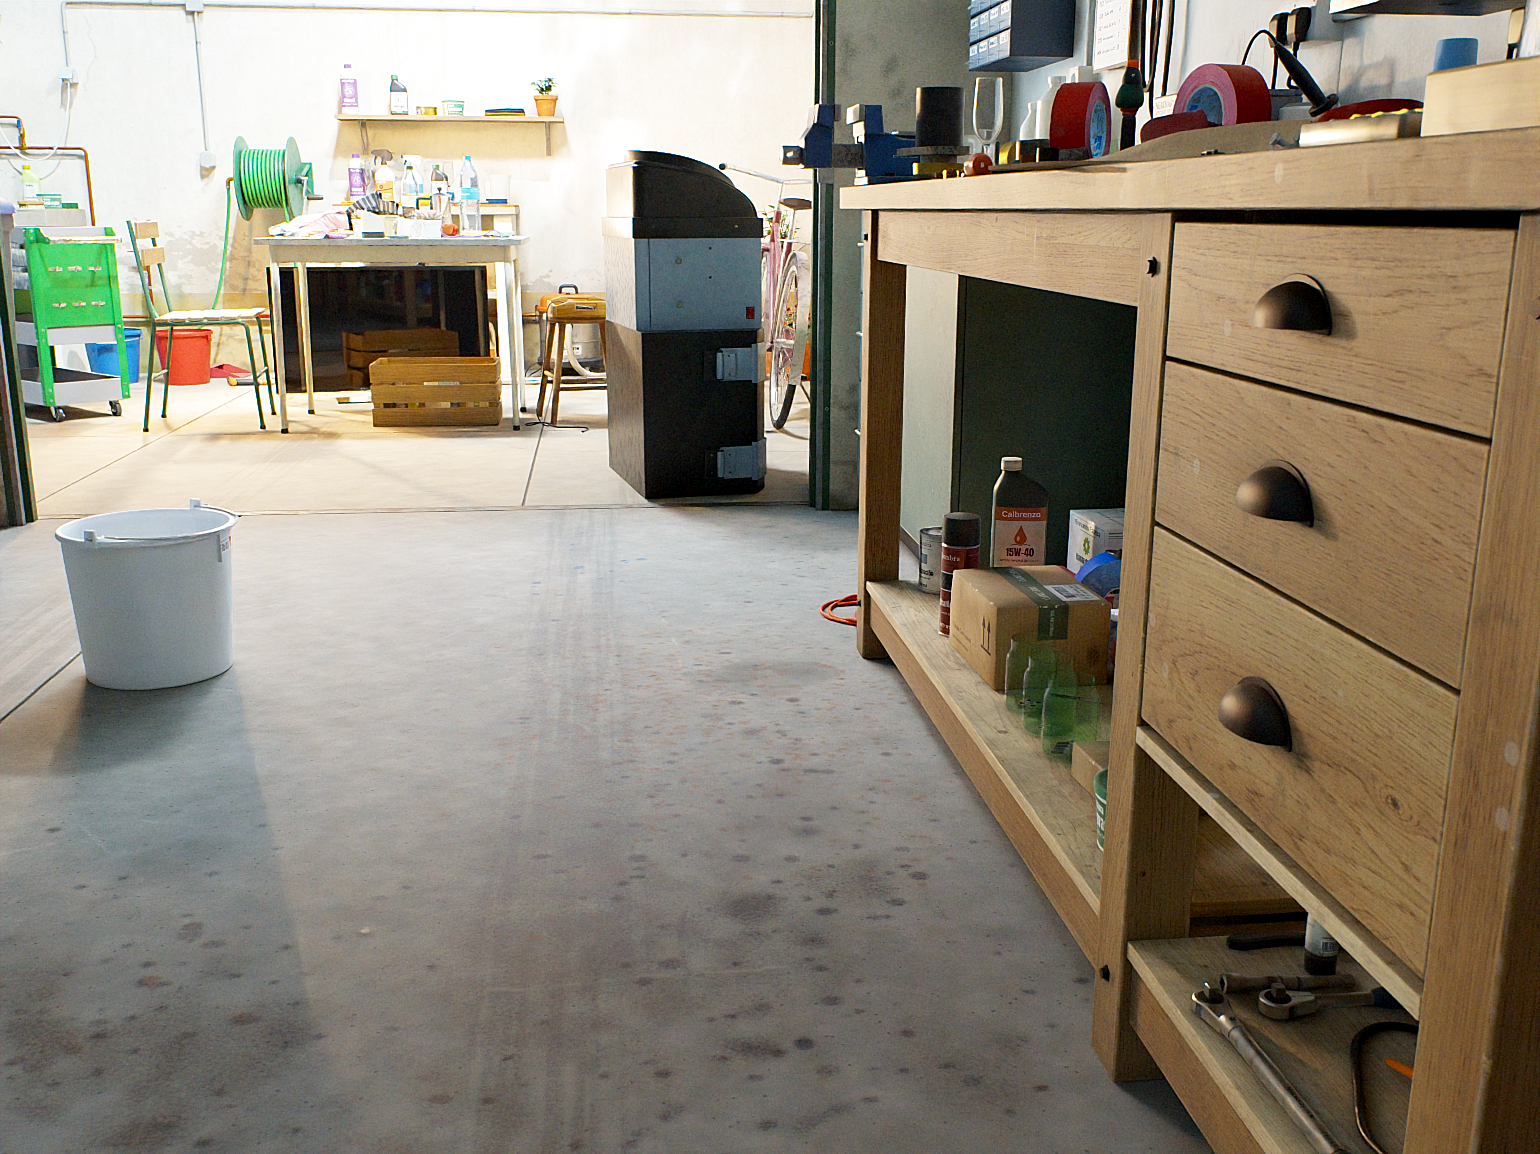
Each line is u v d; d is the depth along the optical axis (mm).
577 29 7661
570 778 2282
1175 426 1287
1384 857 956
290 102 7587
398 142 7695
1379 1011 1323
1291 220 1280
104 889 1905
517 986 1671
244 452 5309
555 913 1845
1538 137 717
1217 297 1193
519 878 1941
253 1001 1637
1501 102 805
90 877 1939
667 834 2079
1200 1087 1294
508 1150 1380
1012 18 3522
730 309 4511
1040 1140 1398
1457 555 866
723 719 2549
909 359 3439
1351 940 998
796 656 2910
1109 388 3045
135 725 2508
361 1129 1411
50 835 2068
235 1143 1389
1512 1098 855
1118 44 3180
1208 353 1213
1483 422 837
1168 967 1398
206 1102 1452
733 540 3927
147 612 2647
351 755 2374
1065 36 3547
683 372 4415
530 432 5810
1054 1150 1383
